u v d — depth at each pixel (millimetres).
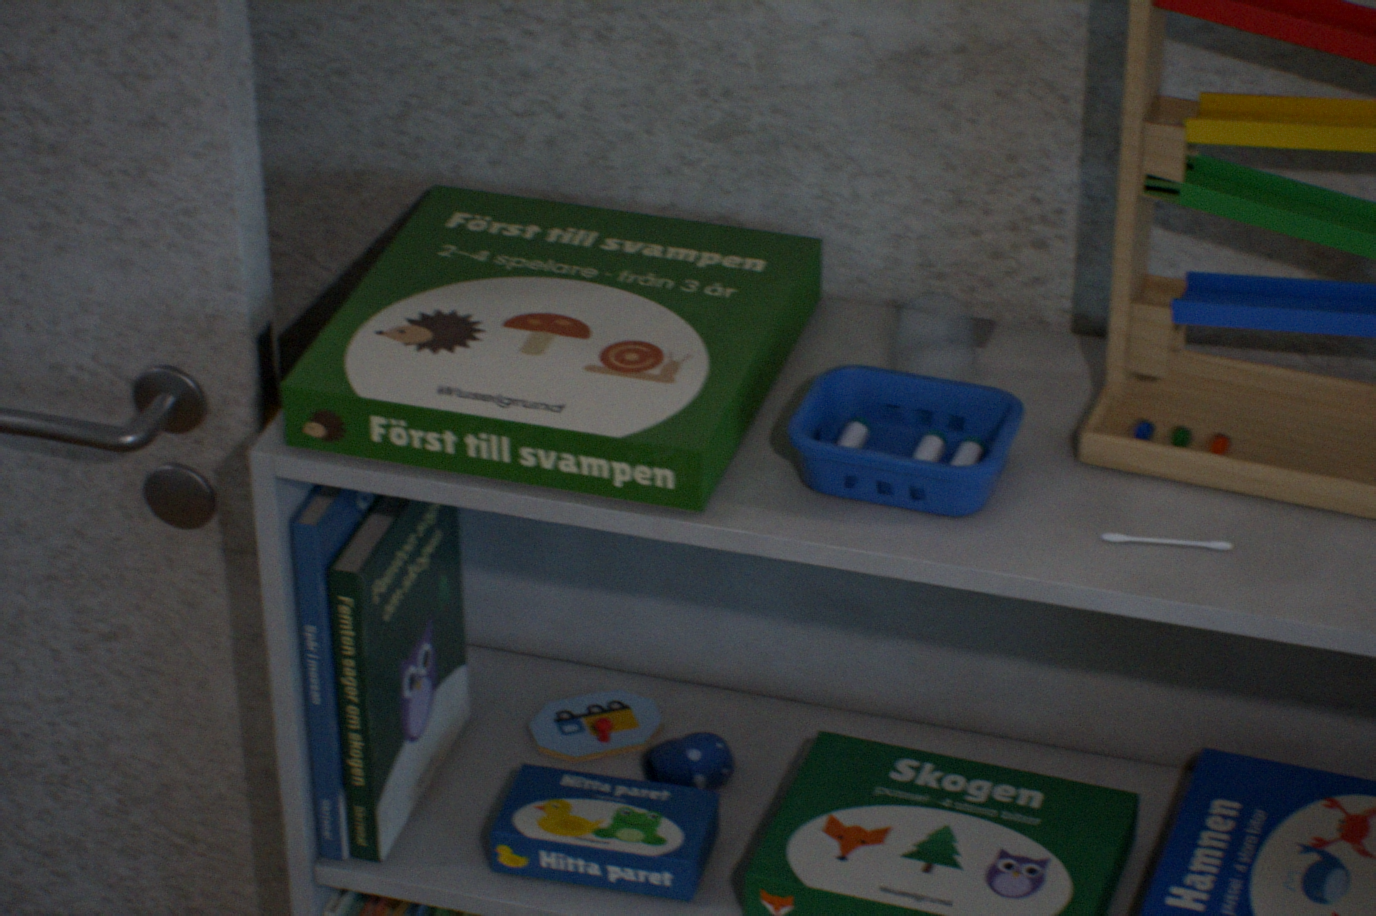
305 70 2368
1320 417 2184
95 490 2346
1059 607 2393
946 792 2345
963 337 2279
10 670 2458
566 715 2482
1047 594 2057
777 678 2497
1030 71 2210
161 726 2444
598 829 2323
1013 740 2462
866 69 2244
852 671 2475
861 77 2248
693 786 2399
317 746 2308
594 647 2531
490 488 2138
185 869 2512
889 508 2117
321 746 2307
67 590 2402
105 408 2306
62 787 2504
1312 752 2396
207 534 2338
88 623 2412
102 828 2514
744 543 2101
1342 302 2142
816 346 2275
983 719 2463
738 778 2429
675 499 2108
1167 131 2089
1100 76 2198
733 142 2301
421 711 2385
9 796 2524
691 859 2297
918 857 2289
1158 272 2260
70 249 2244
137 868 2526
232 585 2356
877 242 2310
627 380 2150
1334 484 2099
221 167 2175
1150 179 2110
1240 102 2102
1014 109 2228
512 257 2278
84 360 2289
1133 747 2438
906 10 2213
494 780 2429
